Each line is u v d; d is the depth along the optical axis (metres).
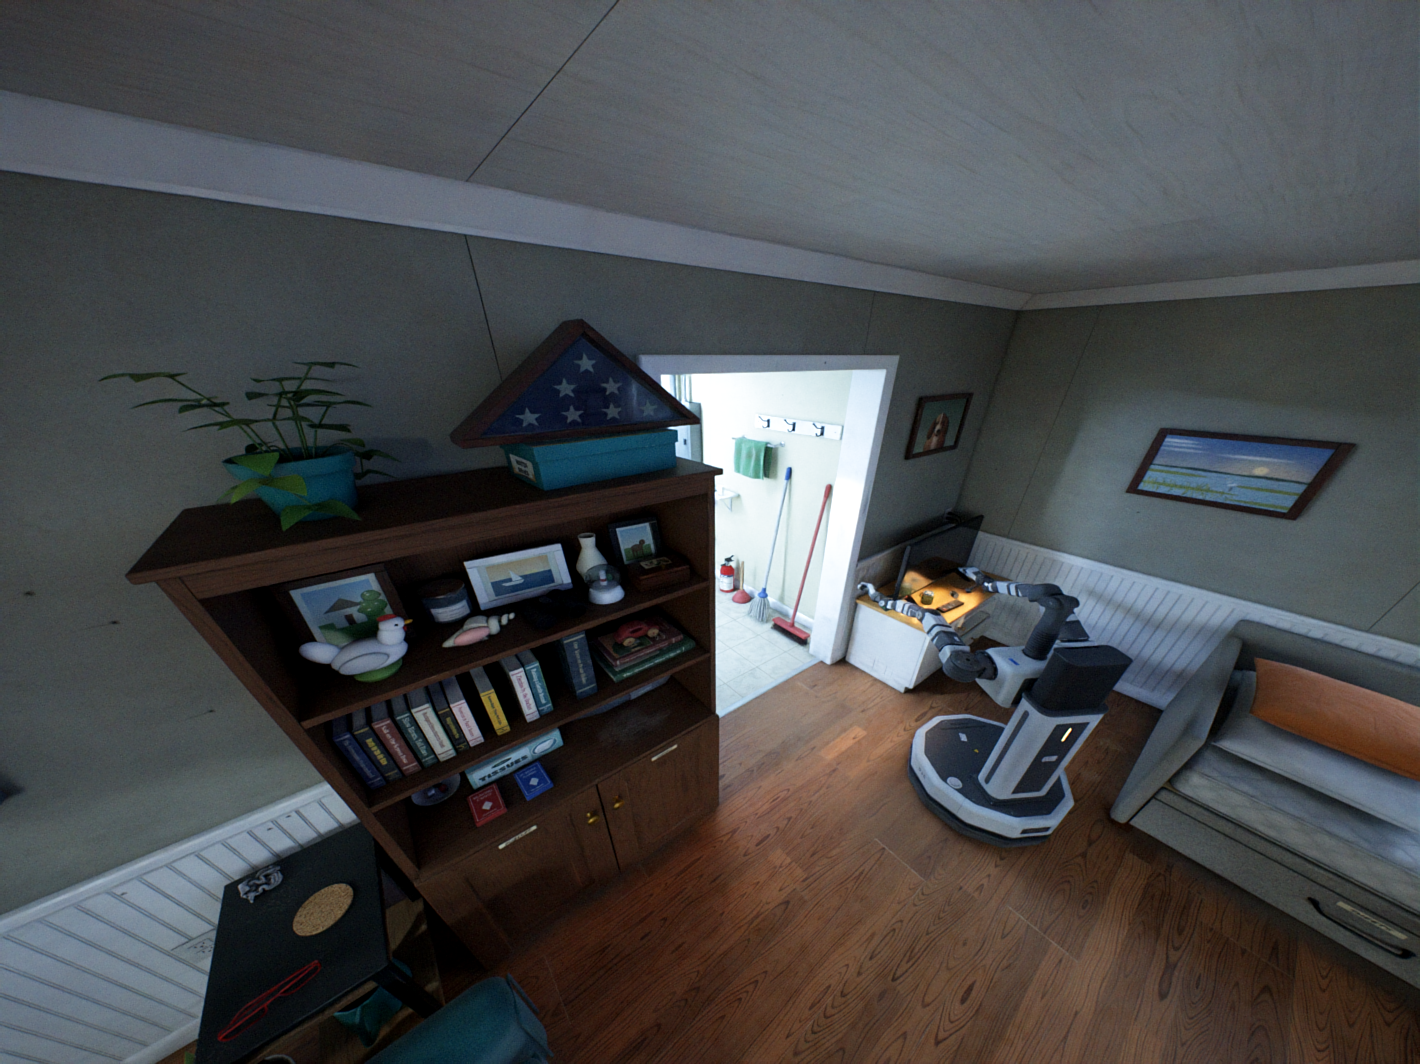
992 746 1.781
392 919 1.287
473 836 1.028
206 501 0.747
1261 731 1.440
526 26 0.384
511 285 0.872
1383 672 1.597
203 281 0.647
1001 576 2.614
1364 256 1.273
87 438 0.645
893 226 0.972
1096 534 2.192
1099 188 0.755
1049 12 0.369
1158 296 1.750
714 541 1.069
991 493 2.501
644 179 0.713
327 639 0.817
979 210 0.867
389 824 0.902
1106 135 0.574
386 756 0.847
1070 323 1.992
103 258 0.590
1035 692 1.351
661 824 1.486
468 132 0.564
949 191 0.767
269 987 0.845
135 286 0.614
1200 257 1.282
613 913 1.415
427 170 0.677
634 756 1.234
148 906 0.958
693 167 0.669
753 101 0.497
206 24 0.381
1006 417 2.314
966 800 1.565
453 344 0.857
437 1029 0.835
